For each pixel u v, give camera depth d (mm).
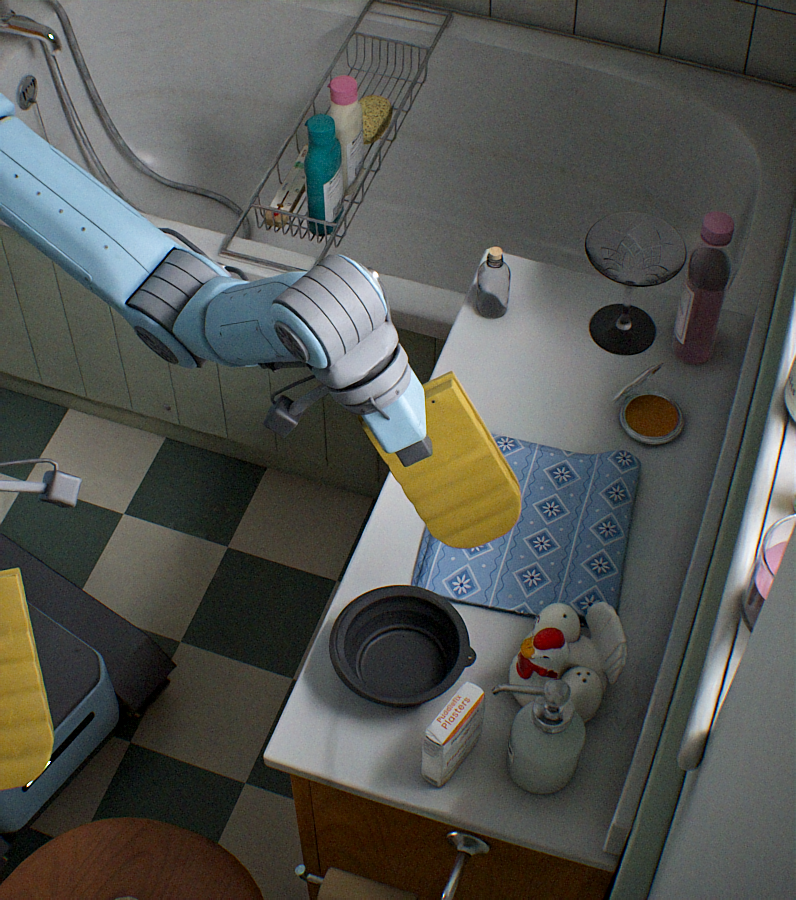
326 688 1497
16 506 2632
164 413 2614
